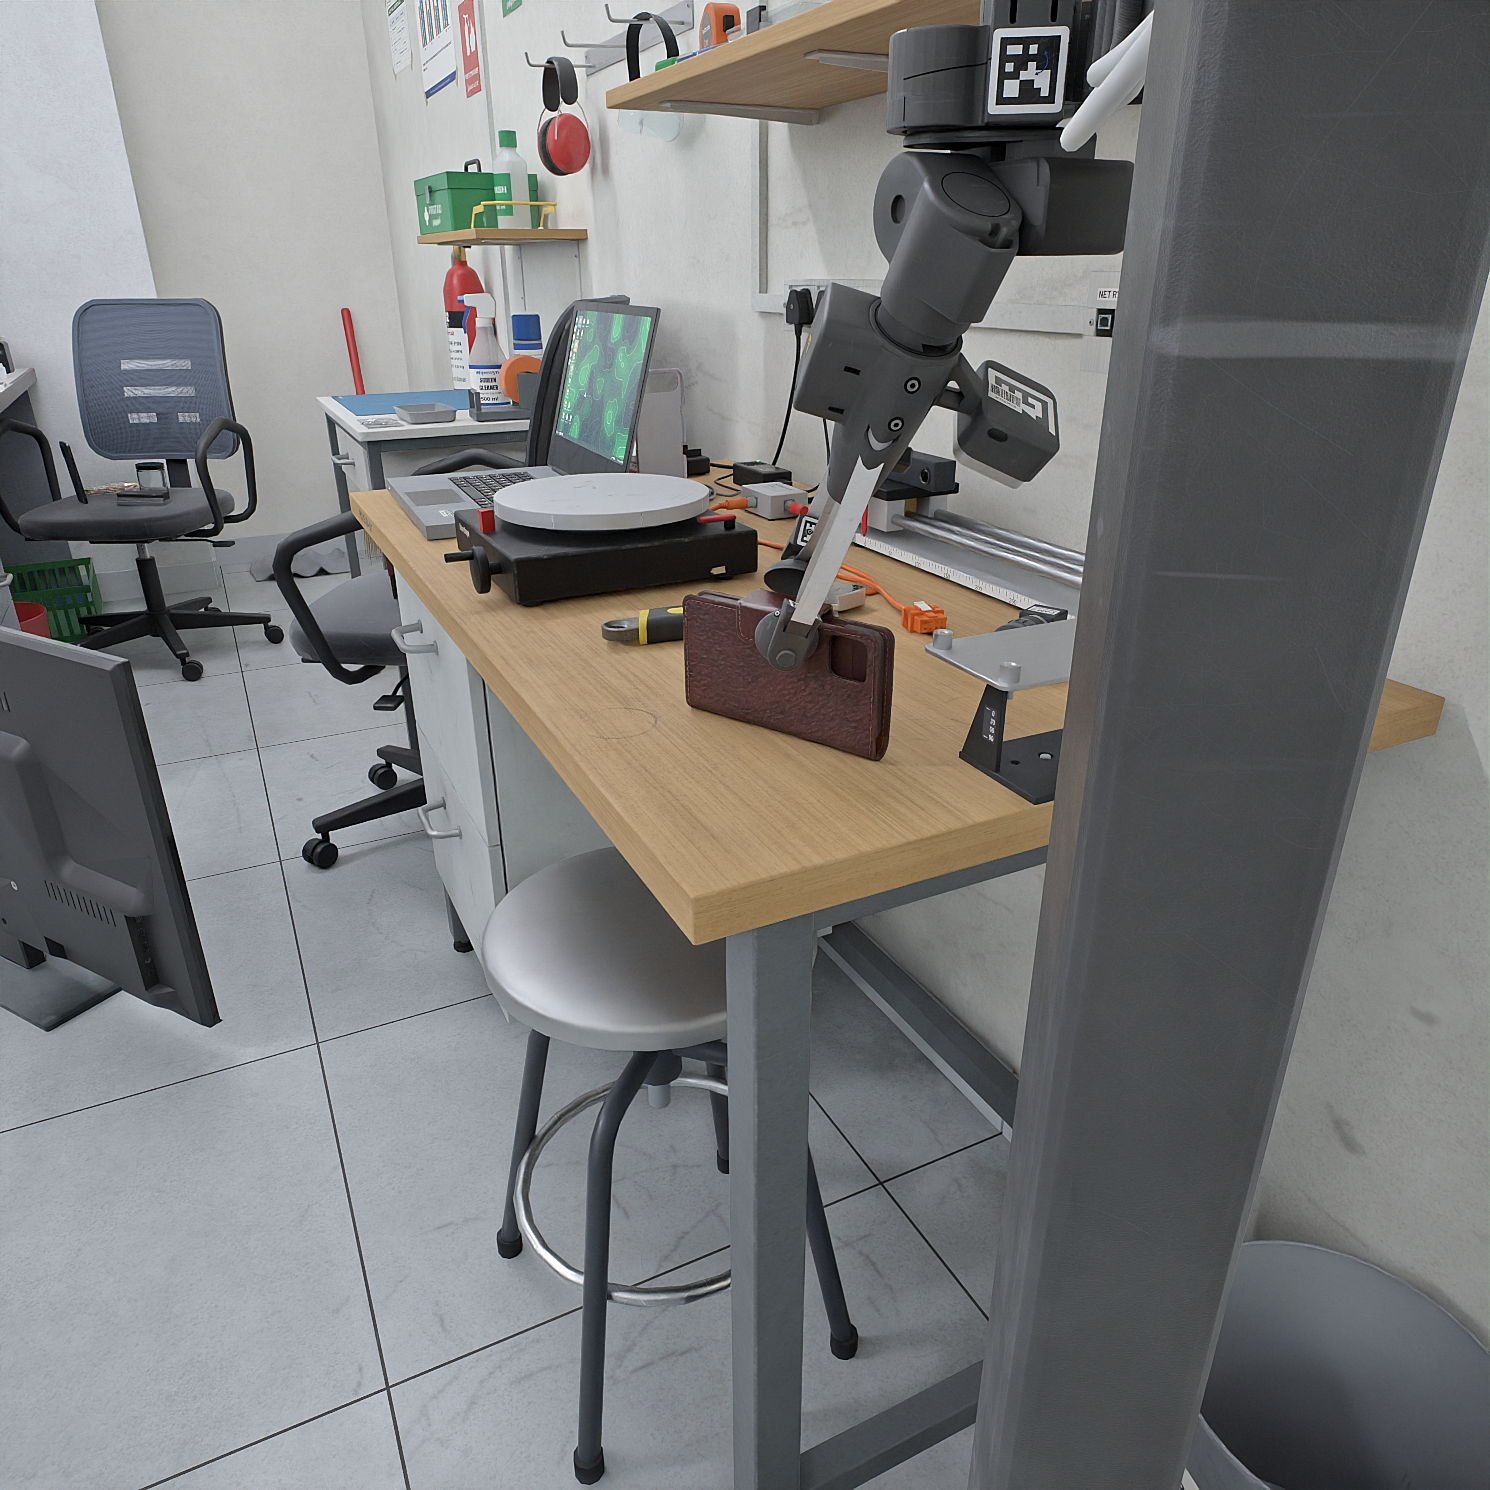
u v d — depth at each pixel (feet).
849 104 4.321
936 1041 4.503
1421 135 0.395
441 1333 3.801
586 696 2.600
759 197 5.007
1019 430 1.749
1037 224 1.514
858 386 1.711
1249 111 0.400
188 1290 3.968
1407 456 0.439
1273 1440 3.255
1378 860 2.855
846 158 4.407
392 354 13.694
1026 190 1.521
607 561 3.308
